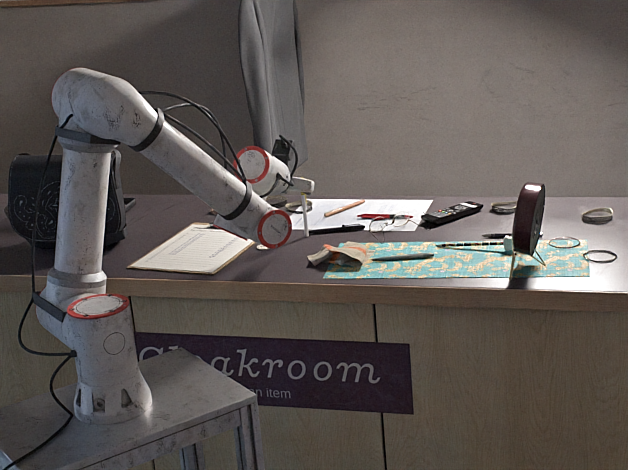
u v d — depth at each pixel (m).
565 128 4.391
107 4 4.735
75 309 2.184
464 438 2.546
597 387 2.421
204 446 2.742
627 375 2.394
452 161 4.555
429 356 2.503
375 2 4.431
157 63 4.761
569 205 2.829
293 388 2.619
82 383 2.203
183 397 2.274
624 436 2.441
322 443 2.650
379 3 4.428
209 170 2.221
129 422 2.192
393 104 4.545
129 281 2.596
